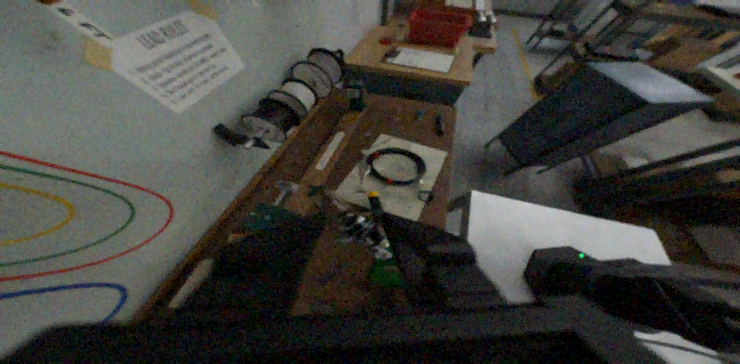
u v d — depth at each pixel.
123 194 0.245
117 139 0.223
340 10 0.647
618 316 0.287
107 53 0.195
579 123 1.017
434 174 0.526
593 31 3.128
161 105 0.252
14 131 0.162
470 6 1.221
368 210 0.455
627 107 0.836
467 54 0.878
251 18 0.331
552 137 1.160
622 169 1.444
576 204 1.469
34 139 0.172
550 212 0.470
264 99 0.351
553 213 0.468
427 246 0.069
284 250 0.071
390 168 0.531
